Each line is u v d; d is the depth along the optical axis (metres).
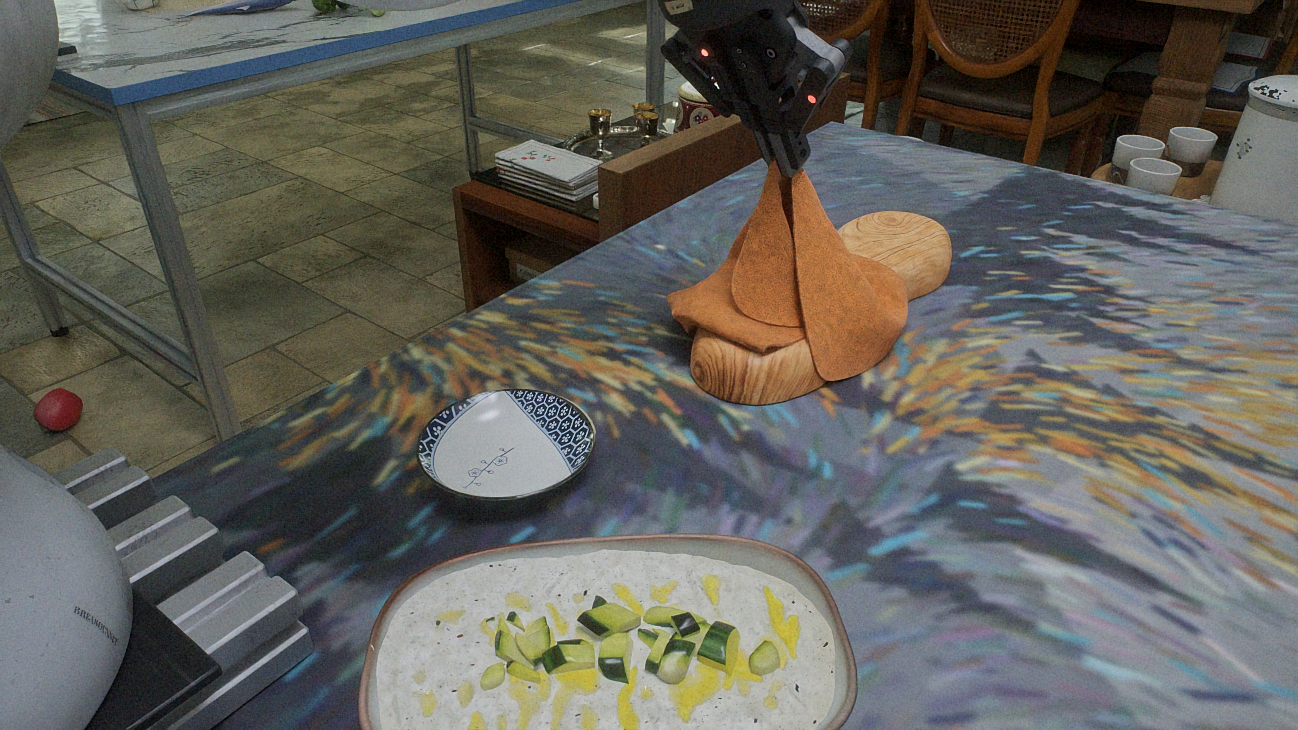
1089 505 0.485
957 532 0.466
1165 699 0.381
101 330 2.247
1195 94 2.277
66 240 2.683
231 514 0.471
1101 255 0.749
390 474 0.500
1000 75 2.407
